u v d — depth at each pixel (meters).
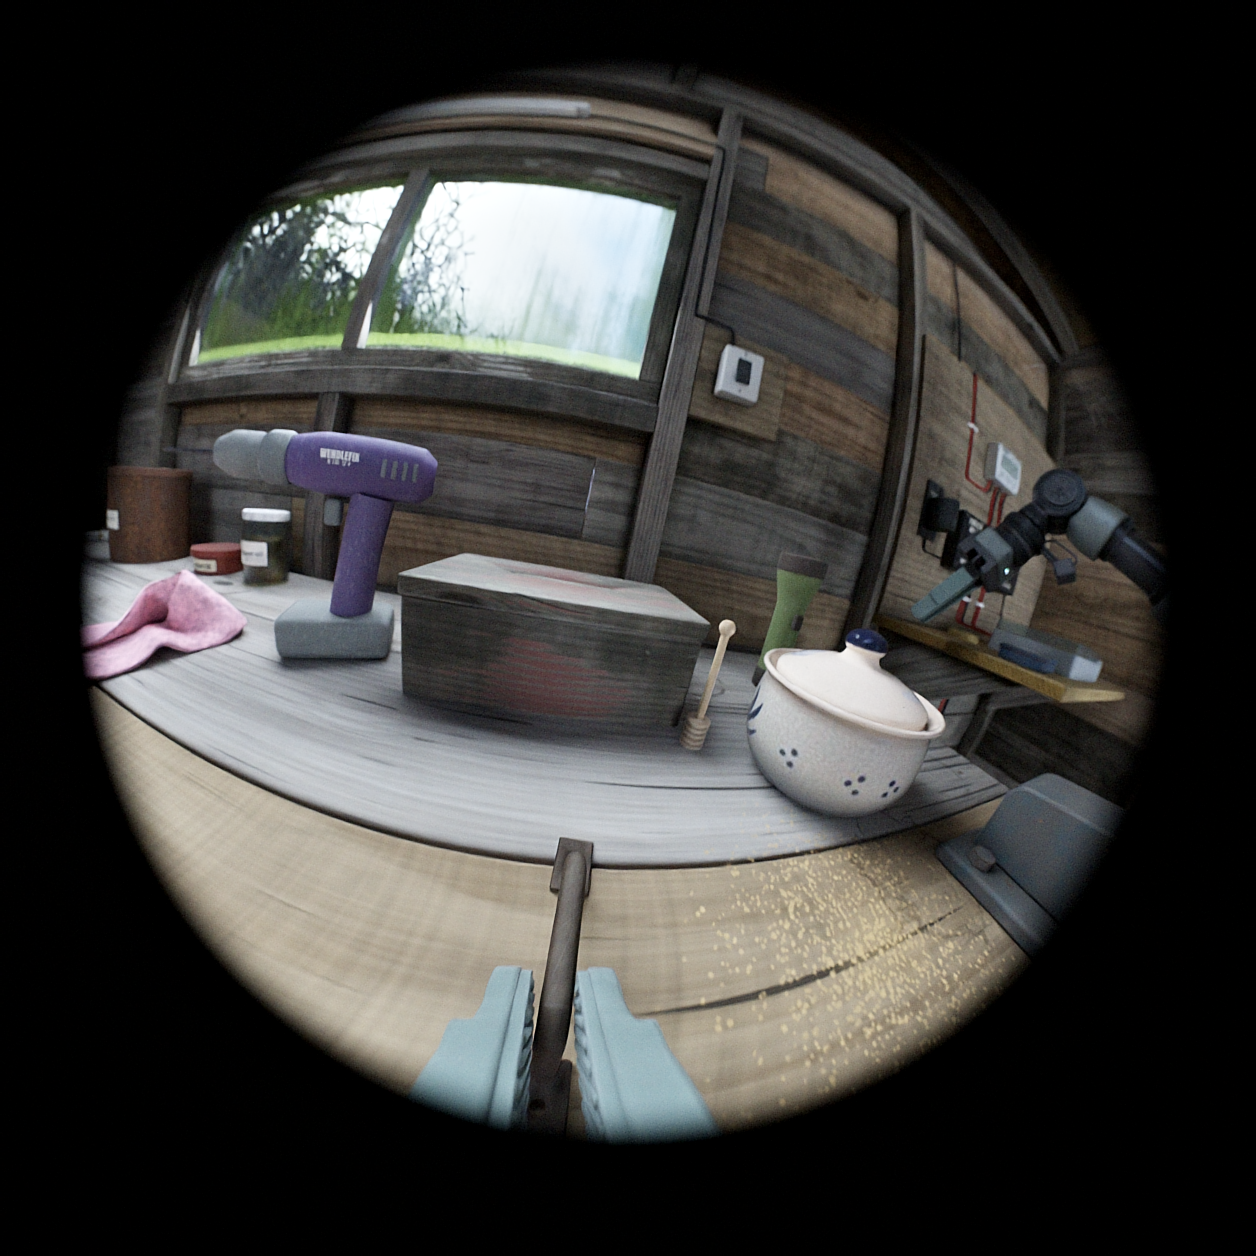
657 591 0.348
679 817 0.170
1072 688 0.210
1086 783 0.376
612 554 0.517
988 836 0.119
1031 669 0.271
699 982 0.080
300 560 0.459
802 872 0.134
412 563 0.488
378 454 0.217
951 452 0.478
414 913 0.084
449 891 0.098
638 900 0.114
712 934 0.101
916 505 0.496
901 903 0.108
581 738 0.230
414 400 0.406
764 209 0.382
